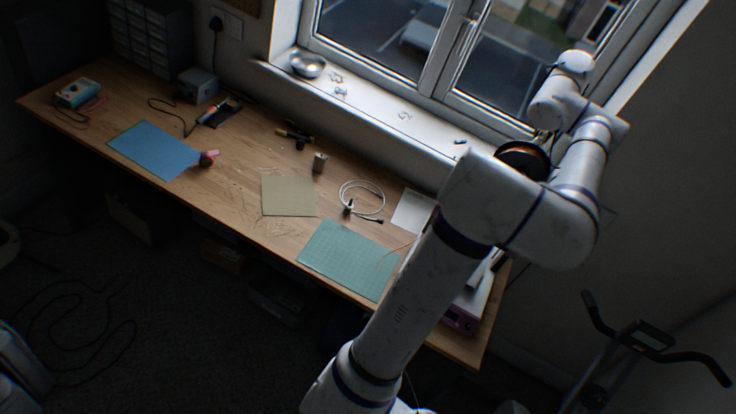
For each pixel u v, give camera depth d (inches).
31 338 72.37
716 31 43.77
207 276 87.27
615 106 55.02
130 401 70.52
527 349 87.68
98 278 81.49
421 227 67.31
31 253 81.10
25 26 59.52
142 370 73.81
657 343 49.73
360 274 59.37
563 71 47.71
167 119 68.07
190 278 86.11
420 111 72.77
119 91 69.21
